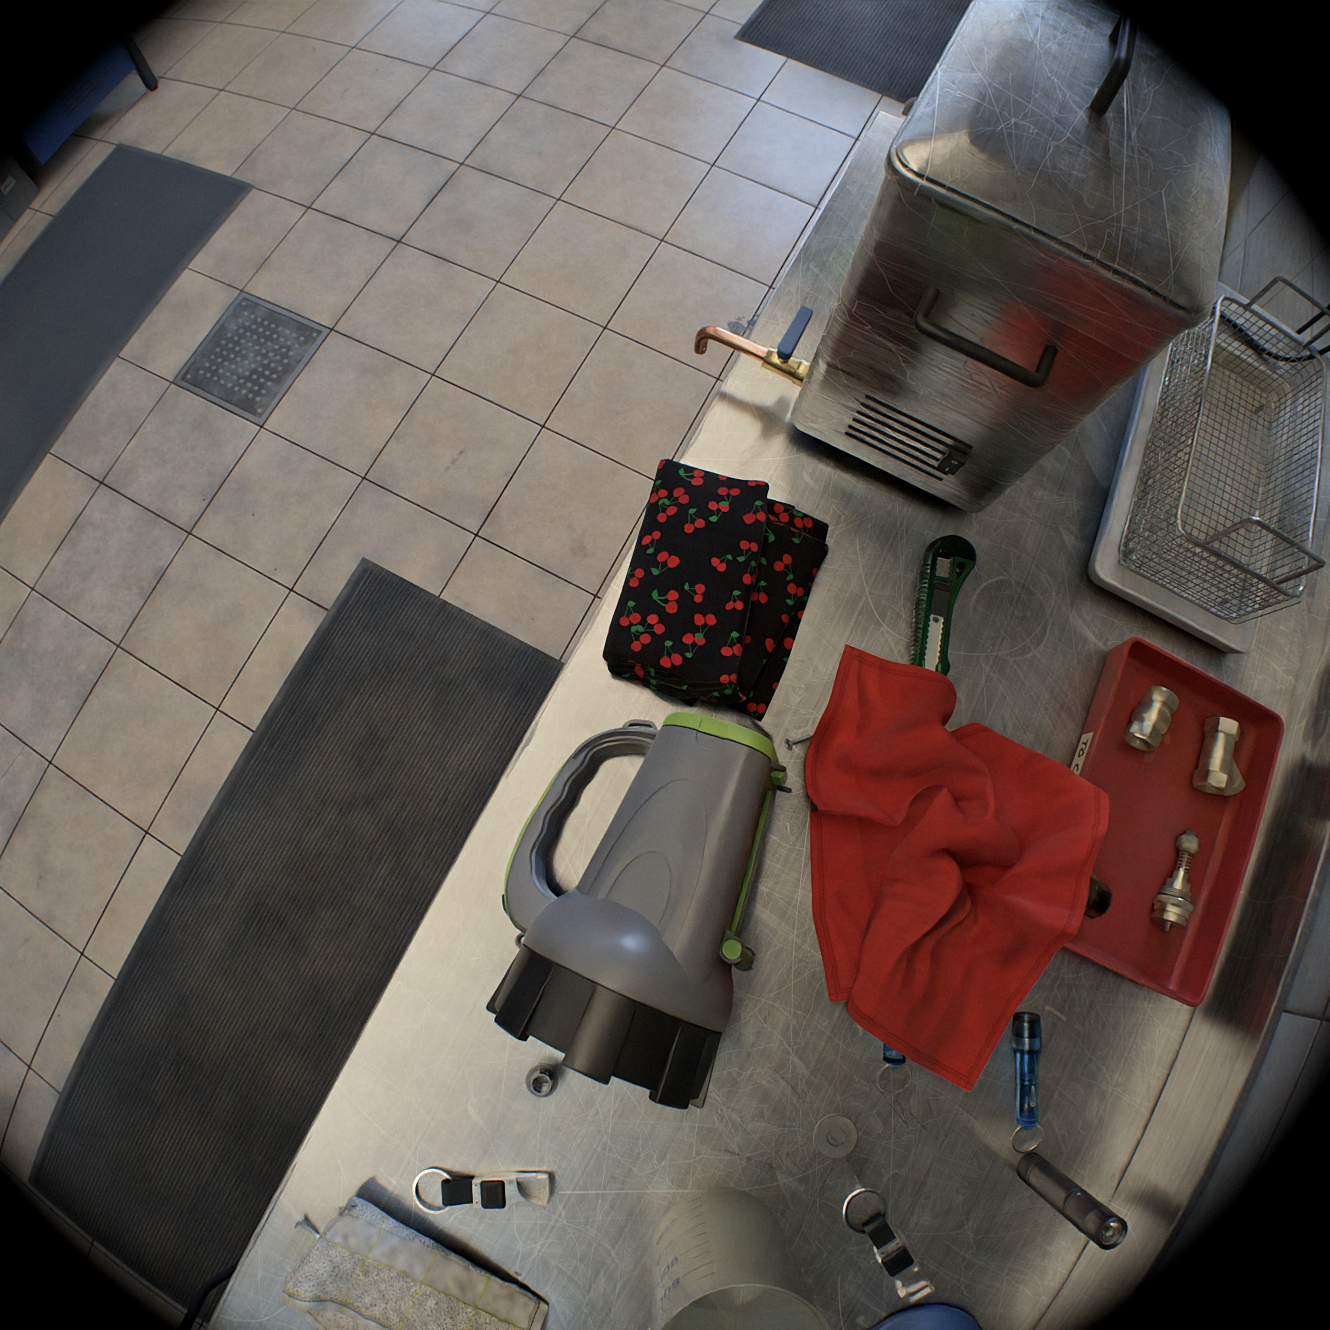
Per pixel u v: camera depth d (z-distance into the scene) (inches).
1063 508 24.16
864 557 23.72
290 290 66.08
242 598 59.38
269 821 55.31
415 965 20.93
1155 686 21.85
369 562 60.04
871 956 19.99
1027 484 24.34
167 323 65.44
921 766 20.75
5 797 55.58
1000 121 13.64
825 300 25.88
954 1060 20.29
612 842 18.47
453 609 59.18
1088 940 20.94
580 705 22.62
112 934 53.36
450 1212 19.39
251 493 61.45
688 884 17.10
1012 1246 19.08
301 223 67.89
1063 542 23.89
